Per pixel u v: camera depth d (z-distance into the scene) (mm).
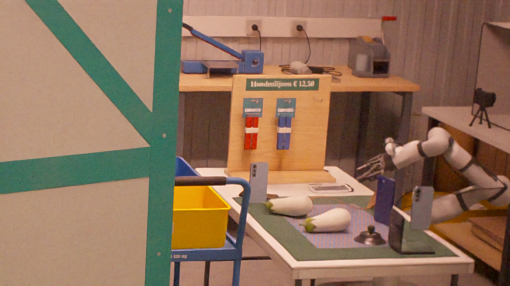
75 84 1923
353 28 6576
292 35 6517
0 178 1893
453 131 6631
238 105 4474
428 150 4184
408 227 3957
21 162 1905
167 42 1995
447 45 6754
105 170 1995
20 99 1877
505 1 6632
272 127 4532
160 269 2110
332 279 5639
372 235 3768
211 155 6650
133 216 2051
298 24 6493
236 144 4516
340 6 6558
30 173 1919
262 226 3905
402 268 3598
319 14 6548
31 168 1918
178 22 1997
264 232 3846
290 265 3540
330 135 6760
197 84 5822
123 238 2052
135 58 1971
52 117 1916
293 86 4505
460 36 6757
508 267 5190
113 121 1980
